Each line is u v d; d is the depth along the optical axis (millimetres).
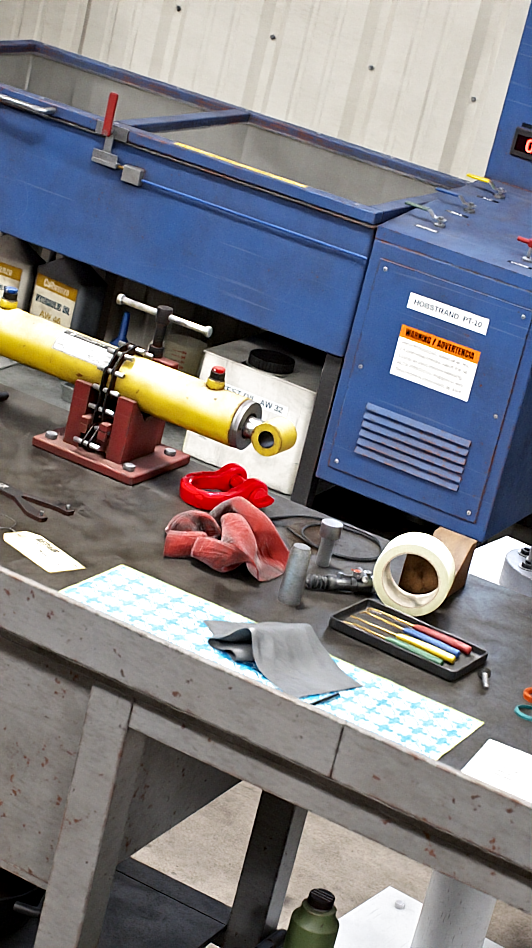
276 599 2846
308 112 5763
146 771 2816
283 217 4993
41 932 2679
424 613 2887
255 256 5047
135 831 2855
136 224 5183
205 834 3969
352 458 5023
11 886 3260
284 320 5043
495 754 2546
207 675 2443
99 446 3139
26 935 3153
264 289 5052
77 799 2614
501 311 4779
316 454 5091
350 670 2680
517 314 4762
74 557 2824
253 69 5825
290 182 4973
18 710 2706
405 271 4869
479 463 4874
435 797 2334
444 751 2520
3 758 2732
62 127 5229
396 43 5607
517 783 2486
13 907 3079
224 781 3081
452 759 2510
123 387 3139
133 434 3155
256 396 5209
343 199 4930
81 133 5207
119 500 3059
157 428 3219
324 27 5694
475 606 2986
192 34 5882
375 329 4932
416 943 3581
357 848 4051
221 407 3076
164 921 3275
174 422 3123
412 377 4911
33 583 2538
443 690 2691
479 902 3514
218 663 2444
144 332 6138
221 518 2940
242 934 3294
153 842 3898
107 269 5245
